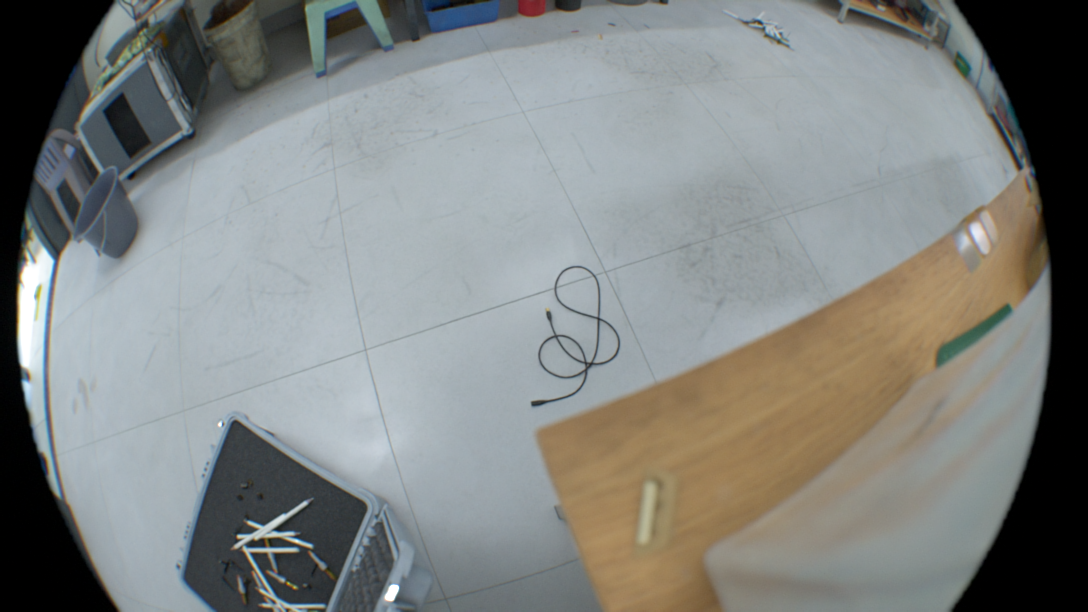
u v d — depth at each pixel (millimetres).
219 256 1198
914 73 1881
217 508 763
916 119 1614
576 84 1479
